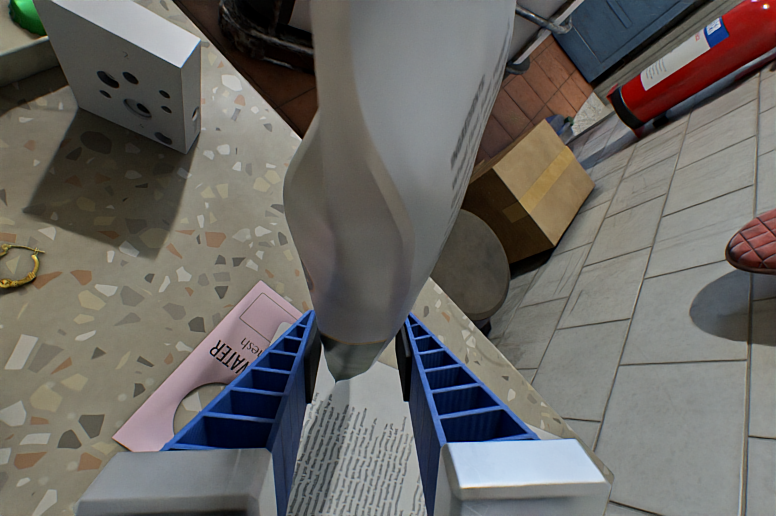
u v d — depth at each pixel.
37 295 0.173
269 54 1.333
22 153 0.188
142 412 0.177
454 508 0.060
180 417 0.184
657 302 0.570
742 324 0.441
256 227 0.233
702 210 0.663
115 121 0.211
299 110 1.318
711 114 0.931
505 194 0.927
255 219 0.234
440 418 0.081
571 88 2.369
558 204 0.988
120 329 0.184
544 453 0.067
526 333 0.774
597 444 0.459
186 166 0.224
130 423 0.173
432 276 0.743
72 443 0.163
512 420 0.082
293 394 0.093
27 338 0.167
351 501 0.208
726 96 0.948
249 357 0.206
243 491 0.057
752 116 0.783
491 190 0.947
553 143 1.073
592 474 0.063
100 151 0.205
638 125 1.143
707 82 0.982
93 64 0.174
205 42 0.257
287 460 0.086
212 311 0.206
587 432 0.483
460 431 0.083
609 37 2.289
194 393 0.190
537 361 0.674
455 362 0.105
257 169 0.246
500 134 1.846
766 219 0.446
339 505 0.205
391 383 0.241
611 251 0.779
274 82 1.305
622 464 0.417
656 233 0.714
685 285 0.555
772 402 0.358
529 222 0.930
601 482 0.061
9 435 0.155
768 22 0.846
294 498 0.196
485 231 0.856
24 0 0.201
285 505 0.084
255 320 0.214
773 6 0.839
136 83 0.180
